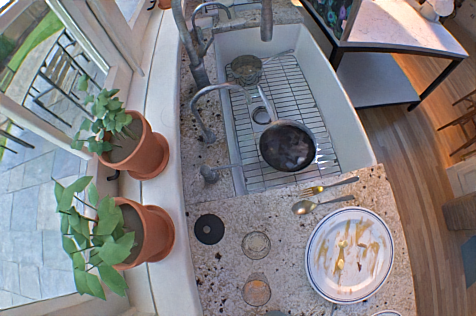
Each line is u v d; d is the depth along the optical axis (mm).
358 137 630
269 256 459
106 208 182
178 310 255
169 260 287
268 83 974
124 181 339
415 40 815
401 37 814
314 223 484
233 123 894
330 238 460
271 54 1017
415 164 1460
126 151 272
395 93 1463
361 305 393
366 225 462
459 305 921
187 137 586
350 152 705
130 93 421
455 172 1292
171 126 379
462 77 1914
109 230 158
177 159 359
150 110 397
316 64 819
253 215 498
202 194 522
